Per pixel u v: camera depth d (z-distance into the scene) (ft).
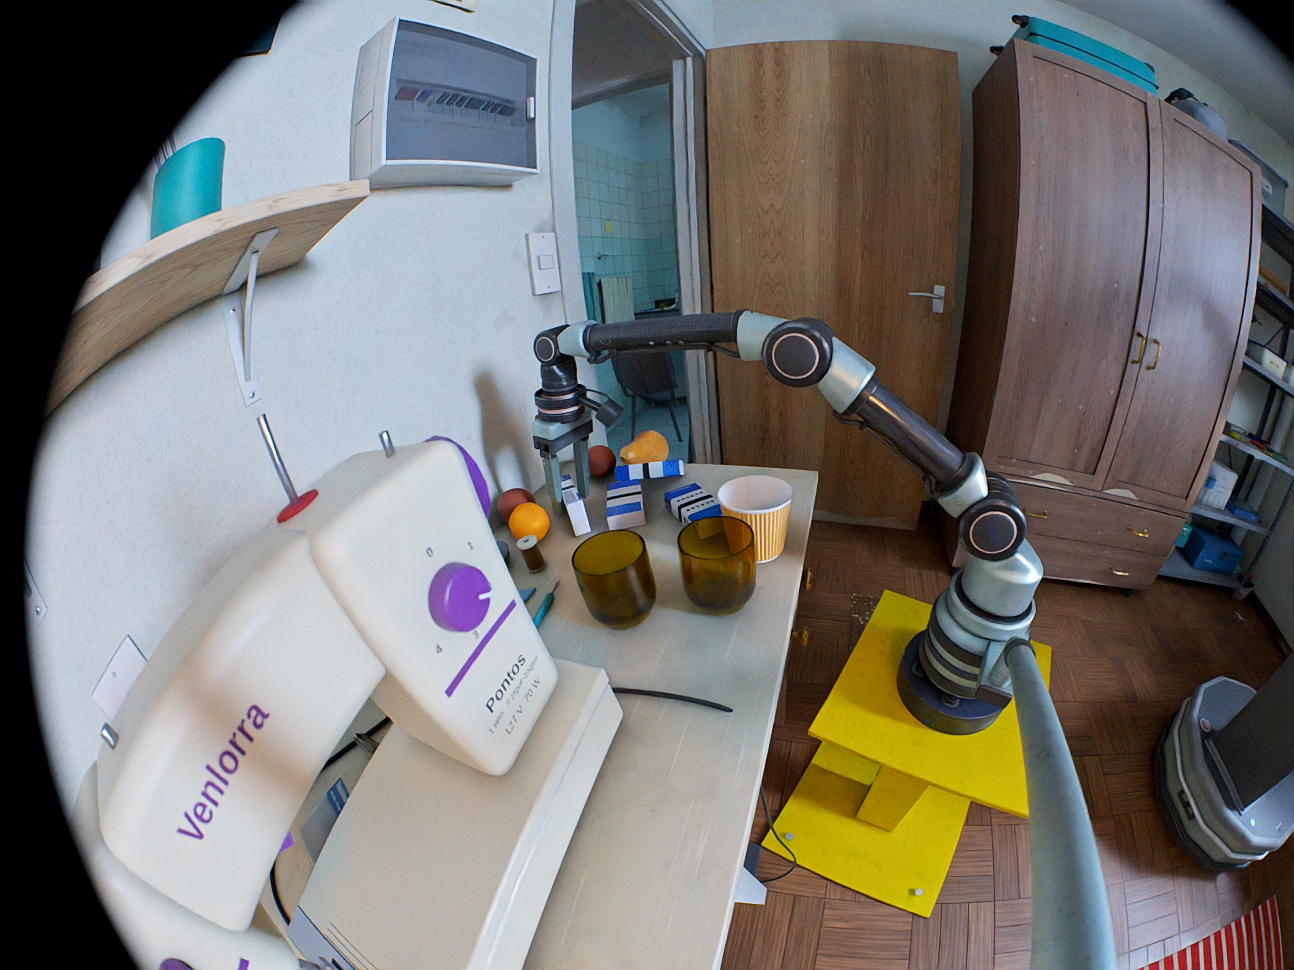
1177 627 4.388
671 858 0.850
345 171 0.500
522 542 1.618
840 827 2.991
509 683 0.754
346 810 0.600
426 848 0.593
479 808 0.693
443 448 0.548
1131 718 3.444
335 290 0.755
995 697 1.313
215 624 0.209
